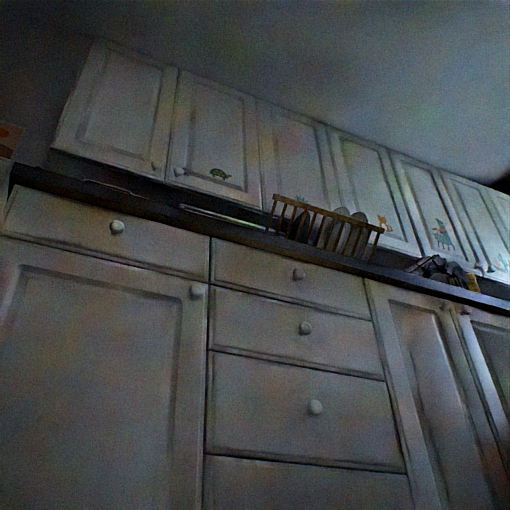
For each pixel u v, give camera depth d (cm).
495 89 288.4
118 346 89.3
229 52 264.1
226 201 174.5
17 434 73.5
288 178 197.8
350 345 114.6
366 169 229.9
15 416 74.9
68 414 78.4
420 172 252.3
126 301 95.8
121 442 79.2
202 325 100.1
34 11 243.4
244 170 189.4
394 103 293.1
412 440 105.2
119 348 89.1
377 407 106.7
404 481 98.0
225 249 116.3
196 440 84.8
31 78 216.5
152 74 201.5
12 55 220.5
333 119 300.3
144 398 85.4
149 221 111.8
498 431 118.2
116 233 102.9
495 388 128.7
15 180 102.0
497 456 113.0
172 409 86.7
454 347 130.6
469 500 102.0
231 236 118.4
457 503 100.2
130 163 163.3
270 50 264.1
